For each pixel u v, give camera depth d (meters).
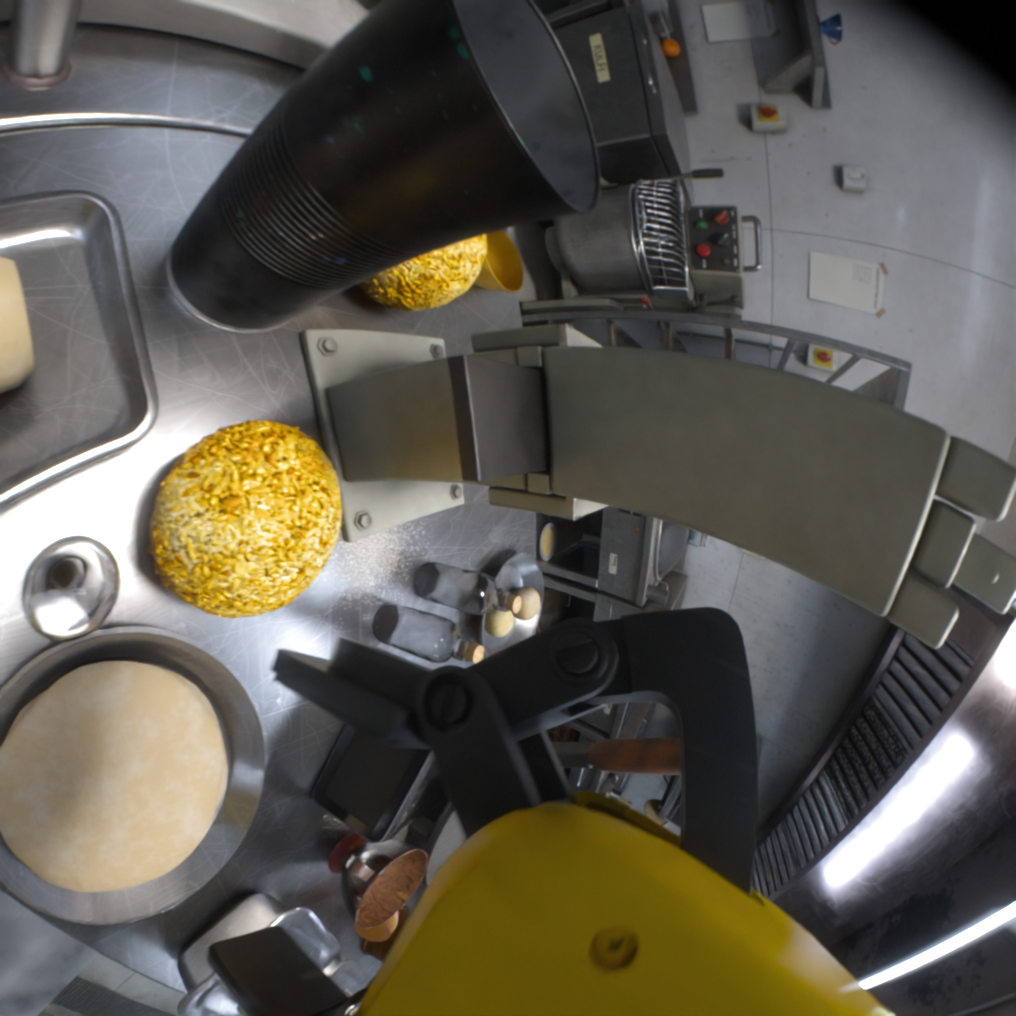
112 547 0.167
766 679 1.457
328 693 0.075
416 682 0.073
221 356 0.138
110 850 0.235
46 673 0.163
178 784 0.260
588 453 0.127
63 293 0.055
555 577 1.764
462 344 0.231
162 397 0.134
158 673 0.216
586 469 0.134
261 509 0.145
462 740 0.061
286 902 0.445
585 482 0.139
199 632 0.238
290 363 0.167
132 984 1.348
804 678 1.254
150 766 0.238
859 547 0.060
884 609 0.062
